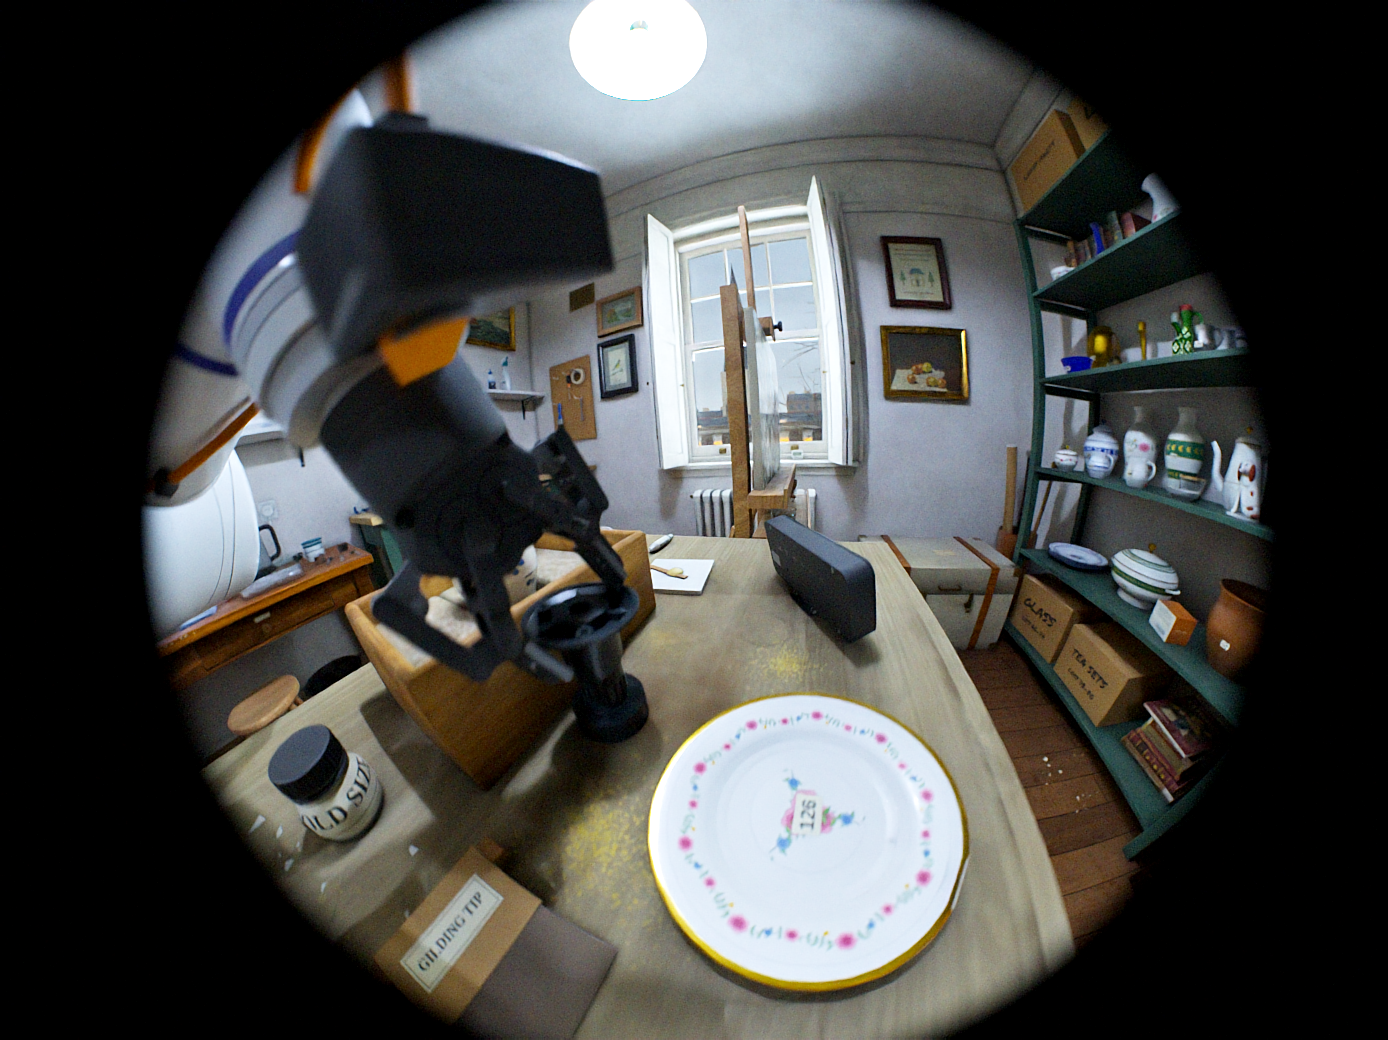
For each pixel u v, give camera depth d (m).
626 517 2.152
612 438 2.000
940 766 0.113
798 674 0.230
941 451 1.380
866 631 0.244
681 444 1.791
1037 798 0.392
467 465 0.108
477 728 0.128
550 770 0.147
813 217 1.127
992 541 1.394
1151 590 0.355
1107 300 0.431
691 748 0.155
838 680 0.216
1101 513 0.723
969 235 0.921
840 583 0.236
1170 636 0.248
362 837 0.061
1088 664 0.522
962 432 1.308
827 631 0.281
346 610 0.154
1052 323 0.833
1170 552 0.371
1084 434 0.792
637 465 1.999
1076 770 0.390
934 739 0.143
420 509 0.090
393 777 0.108
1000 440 1.234
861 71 0.414
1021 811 0.076
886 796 0.113
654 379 1.515
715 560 0.485
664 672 0.245
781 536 0.346
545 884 0.078
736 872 0.089
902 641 0.247
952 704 0.165
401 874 0.054
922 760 0.121
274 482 0.565
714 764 0.146
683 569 0.440
